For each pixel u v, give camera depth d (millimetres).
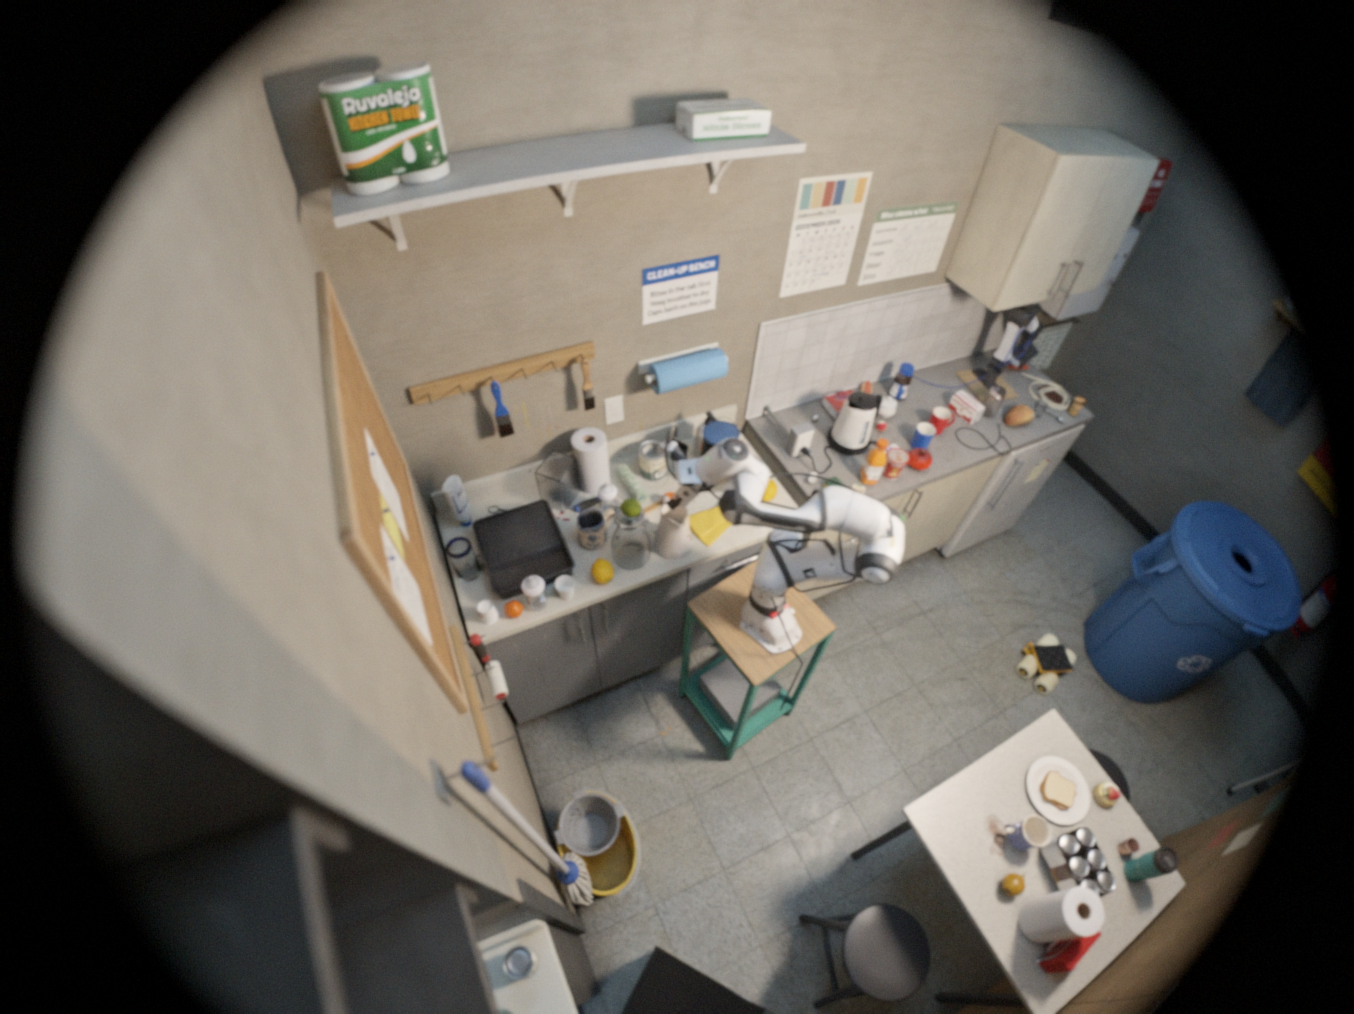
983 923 1499
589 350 1890
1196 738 2571
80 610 220
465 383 1778
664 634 2430
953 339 2728
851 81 1569
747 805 2389
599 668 2400
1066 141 1842
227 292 554
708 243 1802
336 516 757
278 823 400
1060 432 2591
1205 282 2552
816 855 2274
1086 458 3588
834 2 1370
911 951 1696
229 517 420
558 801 2373
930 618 2971
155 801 326
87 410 262
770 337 2210
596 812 2195
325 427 853
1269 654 2758
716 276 1907
